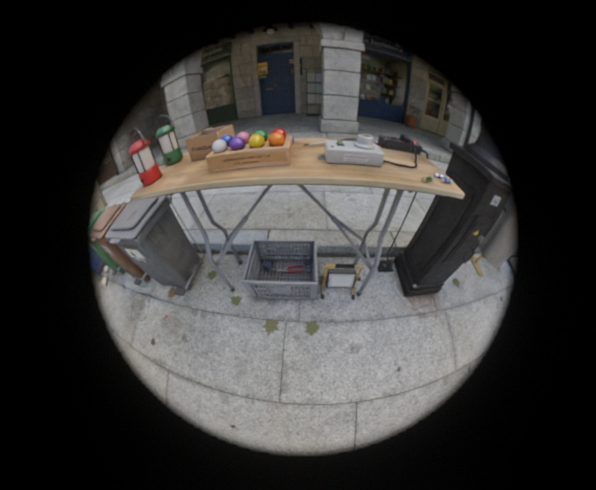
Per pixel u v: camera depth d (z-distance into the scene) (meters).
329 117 2.561
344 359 0.751
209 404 0.542
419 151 0.534
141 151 0.352
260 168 0.422
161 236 0.732
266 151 0.398
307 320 0.908
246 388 0.642
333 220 0.689
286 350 0.795
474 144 0.390
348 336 0.836
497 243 0.540
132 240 0.545
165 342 0.747
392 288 1.016
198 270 1.135
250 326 0.881
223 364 0.720
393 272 1.097
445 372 0.580
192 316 0.896
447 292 0.945
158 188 0.407
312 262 1.161
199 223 0.672
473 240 0.555
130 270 0.896
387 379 0.646
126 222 0.574
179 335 0.798
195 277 1.093
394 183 0.371
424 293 0.934
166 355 0.690
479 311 0.781
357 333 0.843
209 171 0.438
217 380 0.652
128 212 0.635
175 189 0.398
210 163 0.411
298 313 0.938
